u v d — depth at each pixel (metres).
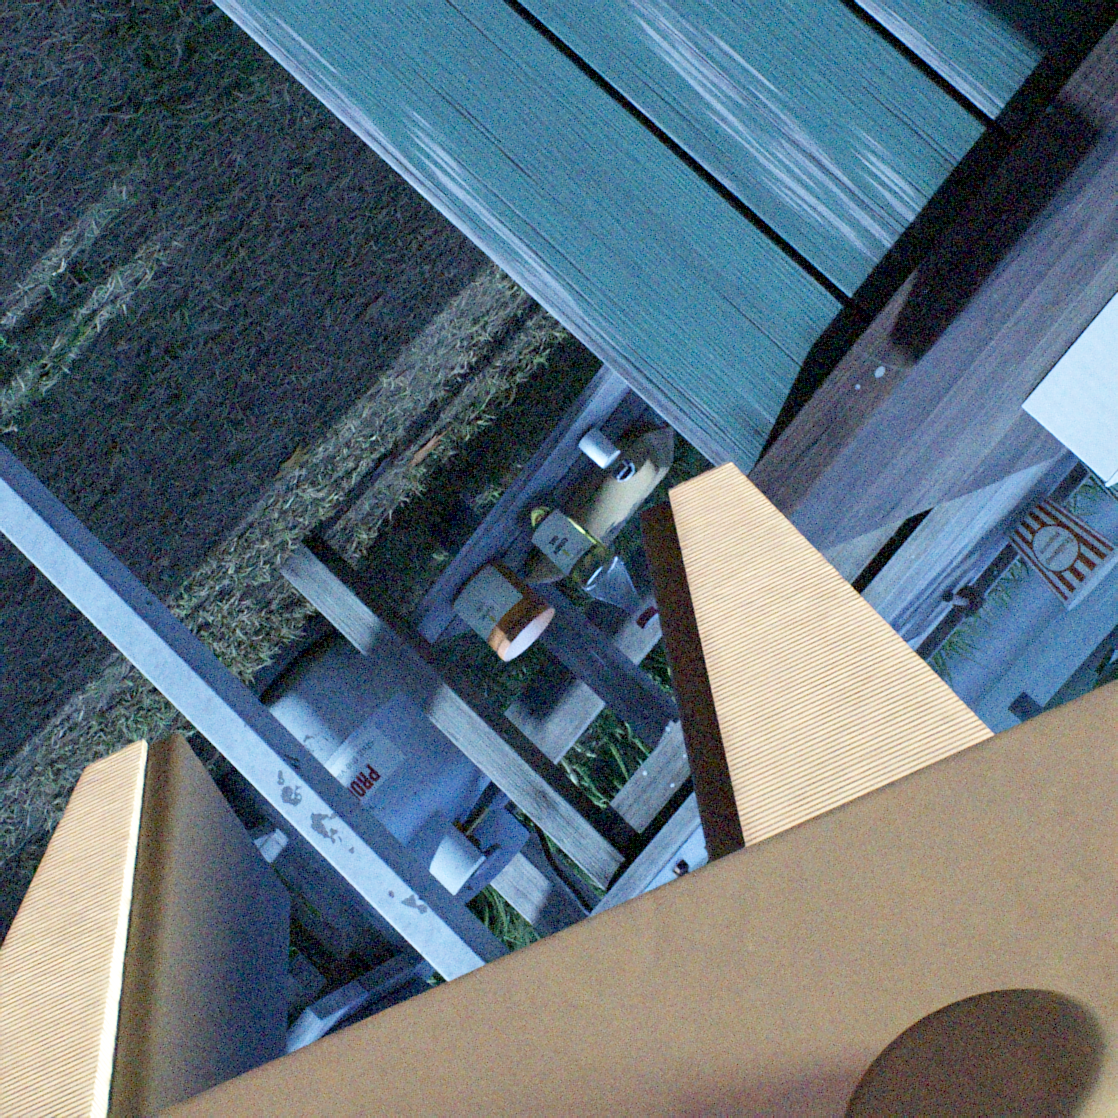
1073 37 1.516
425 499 4.358
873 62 1.562
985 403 1.780
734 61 1.595
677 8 1.605
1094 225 1.625
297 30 1.705
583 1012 0.068
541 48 1.642
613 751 6.688
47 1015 0.130
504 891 5.626
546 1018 0.069
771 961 0.066
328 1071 0.071
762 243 1.603
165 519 3.616
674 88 1.612
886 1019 0.063
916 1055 0.059
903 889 0.066
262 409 3.587
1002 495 3.836
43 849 4.218
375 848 1.490
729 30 1.594
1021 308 1.640
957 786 0.069
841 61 1.570
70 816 0.146
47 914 0.138
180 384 3.341
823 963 0.065
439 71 1.670
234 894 0.145
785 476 1.565
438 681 4.039
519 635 4.106
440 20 1.666
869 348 1.535
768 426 1.616
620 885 3.934
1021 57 1.529
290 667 4.377
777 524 0.136
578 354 4.459
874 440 1.591
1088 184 1.527
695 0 1.600
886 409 1.552
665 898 0.070
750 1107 0.062
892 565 3.709
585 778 6.735
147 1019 0.127
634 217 1.632
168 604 3.869
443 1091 0.068
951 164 1.552
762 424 1.618
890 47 1.557
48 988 0.132
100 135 2.736
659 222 1.627
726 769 0.122
